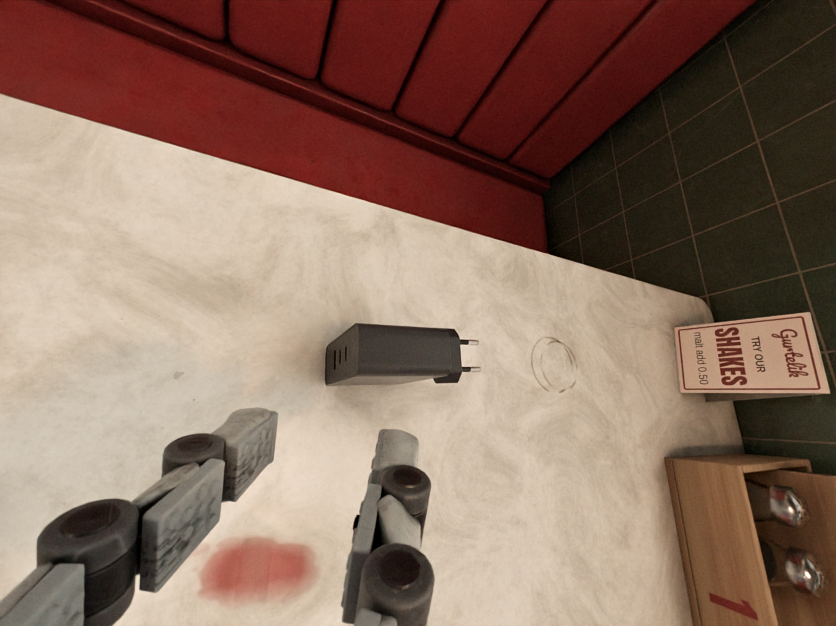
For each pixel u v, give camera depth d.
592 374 0.382
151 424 0.201
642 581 0.340
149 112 0.518
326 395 0.249
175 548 0.071
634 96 0.675
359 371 0.180
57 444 0.182
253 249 0.252
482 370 0.317
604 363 0.396
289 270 0.260
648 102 0.698
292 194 0.276
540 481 0.315
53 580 0.052
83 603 0.056
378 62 0.602
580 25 0.558
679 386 0.451
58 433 0.183
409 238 0.317
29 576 0.052
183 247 0.232
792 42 0.508
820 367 0.364
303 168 0.610
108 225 0.216
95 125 0.226
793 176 0.485
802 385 0.369
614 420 0.380
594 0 0.527
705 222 0.575
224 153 0.554
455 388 0.299
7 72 0.453
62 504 0.177
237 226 0.251
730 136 0.561
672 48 0.595
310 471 0.232
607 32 0.569
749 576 0.323
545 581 0.292
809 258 0.459
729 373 0.417
